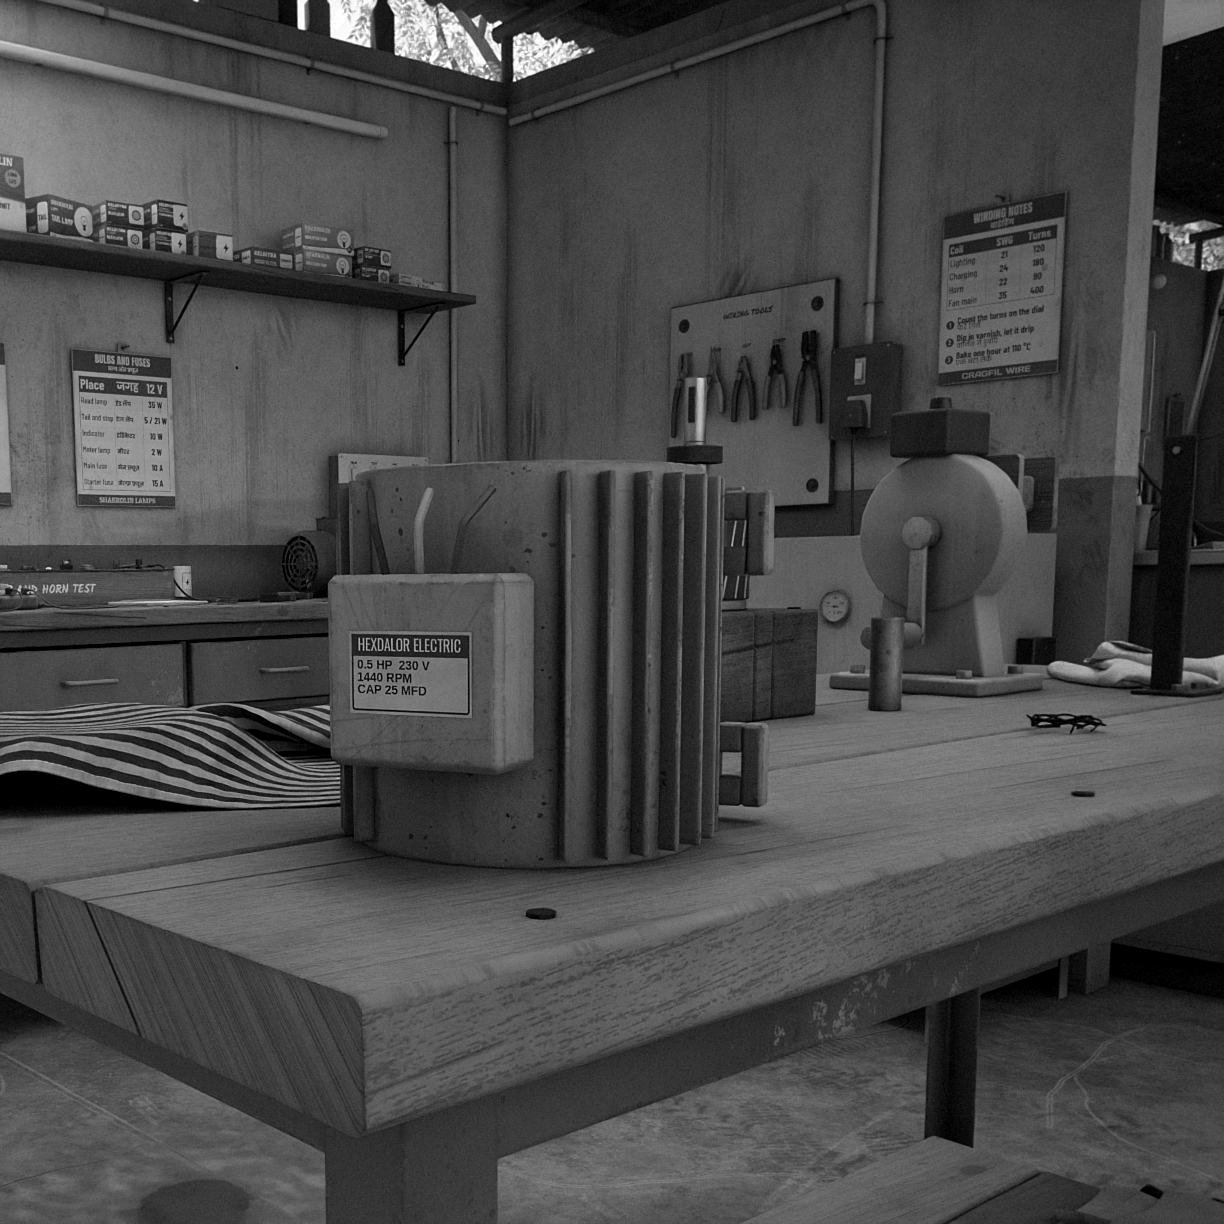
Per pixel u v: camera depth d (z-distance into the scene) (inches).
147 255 125.63
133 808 27.74
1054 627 118.55
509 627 20.14
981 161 119.49
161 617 112.34
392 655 20.82
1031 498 51.98
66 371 130.44
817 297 131.38
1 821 26.49
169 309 135.94
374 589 20.85
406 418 155.11
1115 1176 84.43
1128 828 26.15
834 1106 95.84
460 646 20.24
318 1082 16.07
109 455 133.54
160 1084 101.62
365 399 151.48
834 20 128.40
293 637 132.25
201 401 139.35
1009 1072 101.73
